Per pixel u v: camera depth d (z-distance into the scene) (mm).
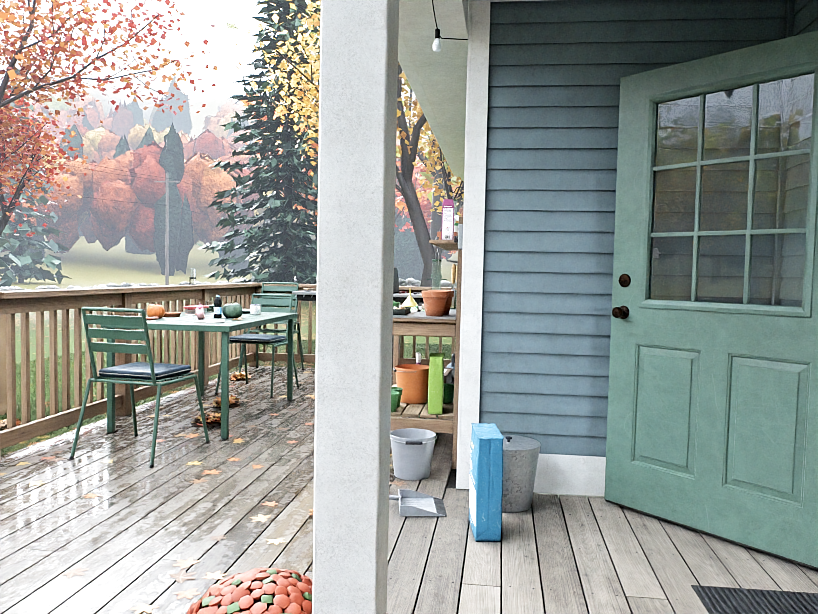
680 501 3084
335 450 1236
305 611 1544
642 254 3202
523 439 3405
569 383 3509
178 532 2918
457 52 4414
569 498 3478
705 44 3339
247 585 1569
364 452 1229
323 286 1222
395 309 3994
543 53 3436
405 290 7663
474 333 3535
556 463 3534
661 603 2375
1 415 5060
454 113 6106
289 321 5872
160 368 4159
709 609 2329
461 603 2346
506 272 3523
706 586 2503
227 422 4517
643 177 3192
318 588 1254
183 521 3046
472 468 3017
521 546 2850
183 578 2483
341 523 1242
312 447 4370
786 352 2714
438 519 3144
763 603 2379
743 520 2861
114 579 2465
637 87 3218
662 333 3140
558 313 3501
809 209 2629
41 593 2347
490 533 2886
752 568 2678
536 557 2742
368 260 1209
